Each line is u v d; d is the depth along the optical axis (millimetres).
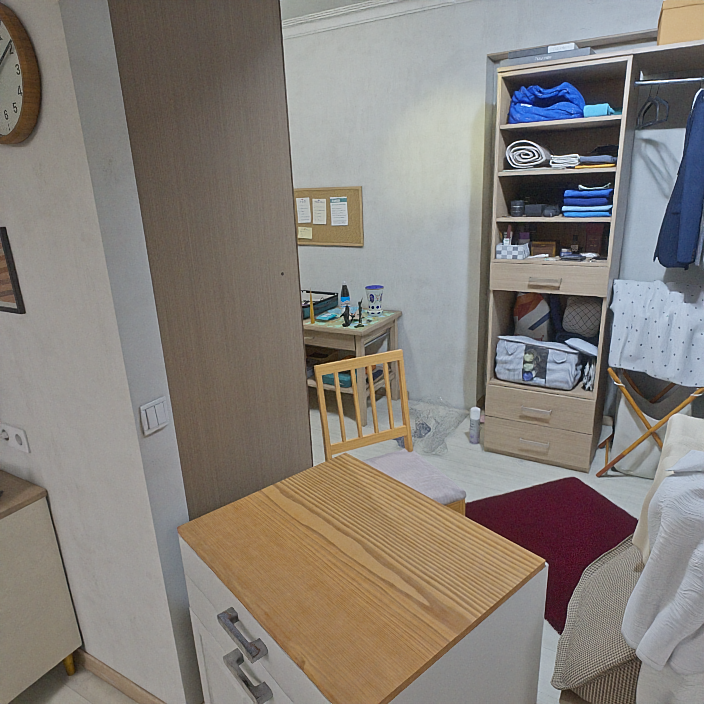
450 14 3311
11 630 1719
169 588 1571
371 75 3672
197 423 1618
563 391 3066
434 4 3323
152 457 1458
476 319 3788
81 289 1348
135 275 1343
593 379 3031
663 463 1401
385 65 3604
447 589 1222
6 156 1349
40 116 1238
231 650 1362
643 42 3005
